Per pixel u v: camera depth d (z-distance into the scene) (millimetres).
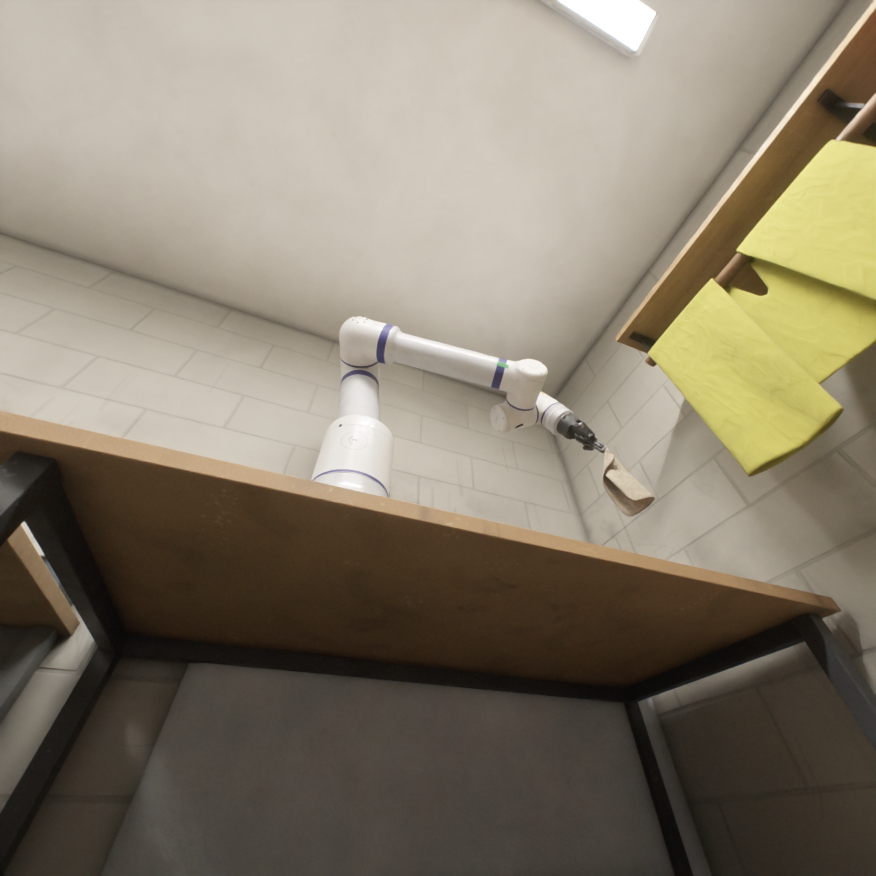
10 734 749
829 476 969
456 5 1248
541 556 664
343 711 930
